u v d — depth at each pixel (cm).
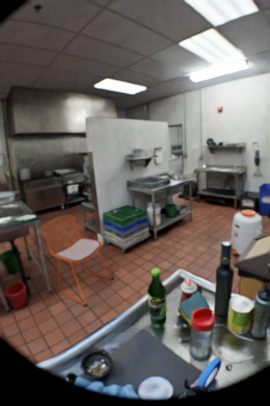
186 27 221.2
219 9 182.8
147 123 354.6
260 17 191.6
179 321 61.9
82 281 217.1
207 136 507.8
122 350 54.5
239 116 440.8
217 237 307.2
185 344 56.0
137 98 574.6
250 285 114.9
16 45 216.2
